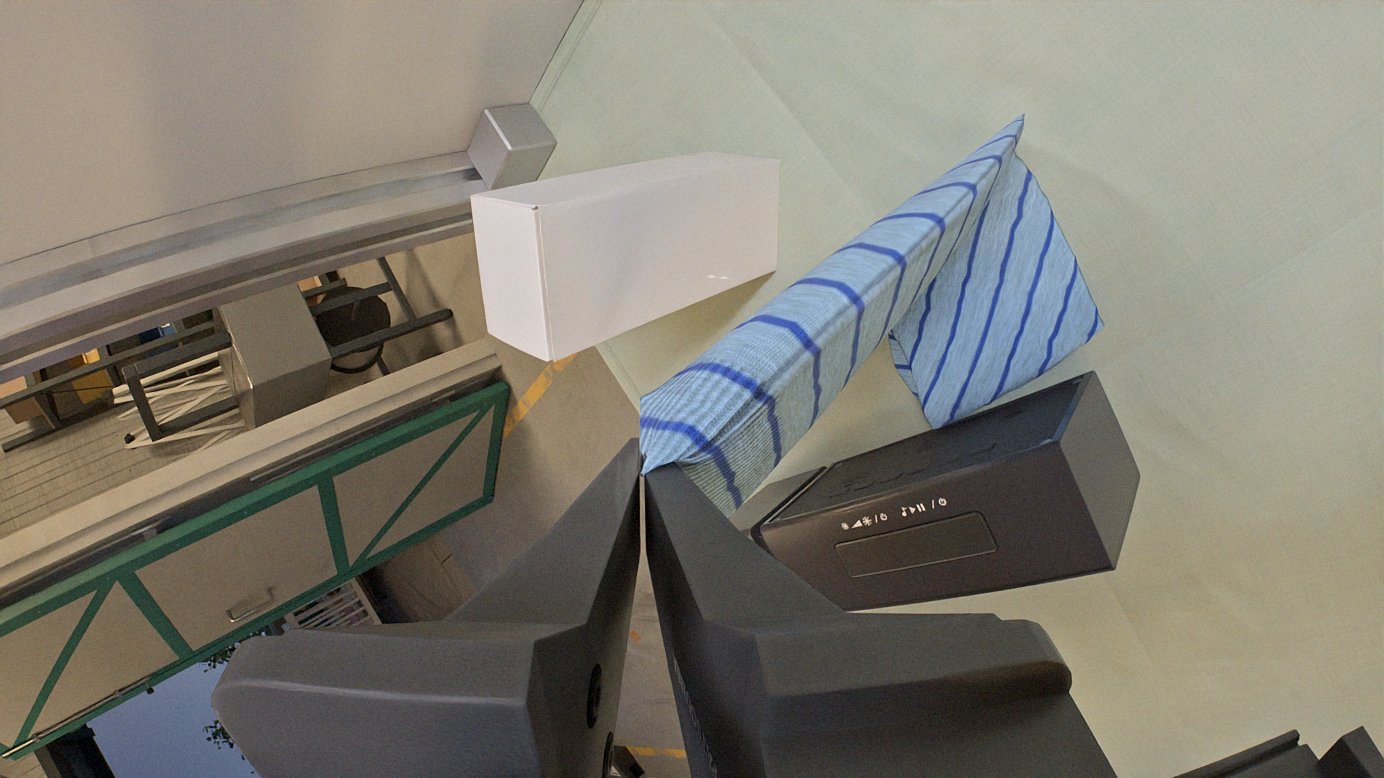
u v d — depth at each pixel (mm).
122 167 223
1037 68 207
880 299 137
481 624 65
